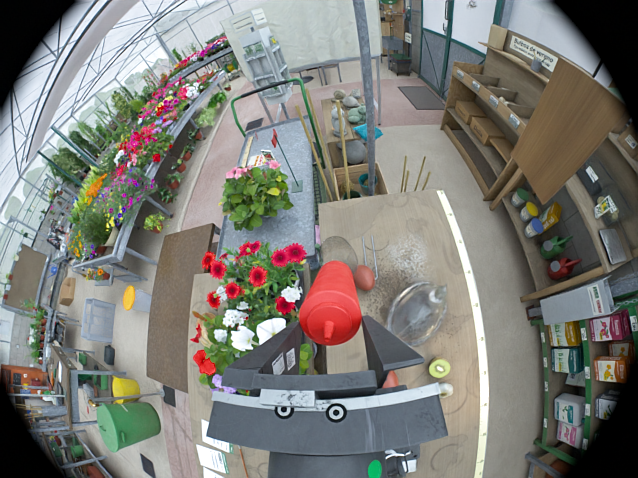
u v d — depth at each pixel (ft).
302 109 8.361
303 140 3.838
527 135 0.218
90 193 5.605
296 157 3.645
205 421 1.627
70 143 9.533
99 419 2.325
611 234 0.979
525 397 2.226
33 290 6.830
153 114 8.466
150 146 5.817
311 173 3.249
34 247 7.489
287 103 9.037
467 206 4.628
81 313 7.123
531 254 3.003
